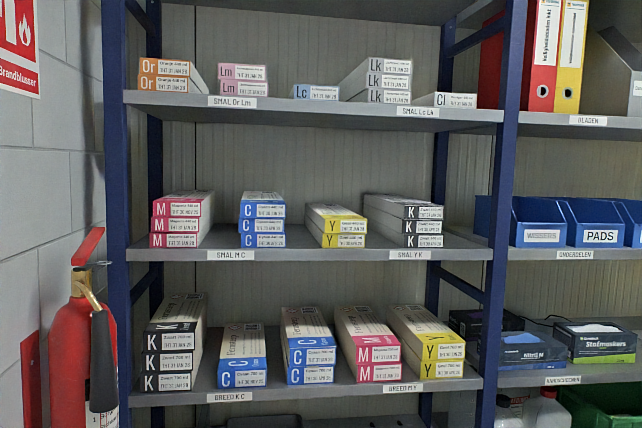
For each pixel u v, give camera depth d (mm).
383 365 1158
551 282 1705
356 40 1484
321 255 1088
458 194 1604
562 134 1446
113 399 752
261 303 1538
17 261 740
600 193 1694
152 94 985
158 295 1434
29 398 779
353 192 1543
